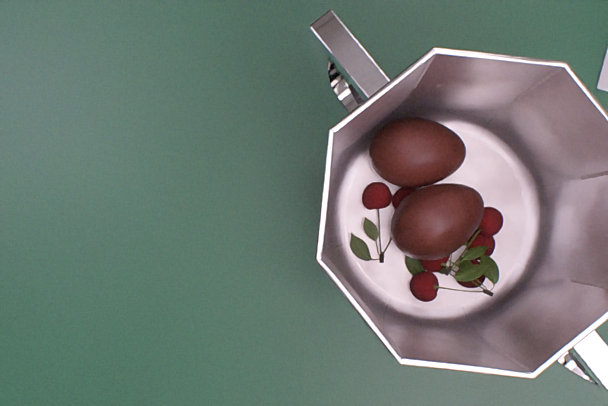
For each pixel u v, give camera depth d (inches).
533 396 34.52
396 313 33.07
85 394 34.54
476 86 28.37
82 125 34.87
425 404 34.51
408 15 34.99
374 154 31.80
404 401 34.51
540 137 30.34
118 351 34.59
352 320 34.62
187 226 34.74
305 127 34.86
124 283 34.67
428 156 31.18
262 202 34.77
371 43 34.96
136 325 34.62
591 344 24.53
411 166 31.23
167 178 34.80
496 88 28.35
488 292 31.97
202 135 34.85
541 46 34.95
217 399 34.53
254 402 34.52
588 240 28.24
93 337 34.61
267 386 34.54
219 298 34.65
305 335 34.60
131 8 35.01
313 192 34.78
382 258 33.03
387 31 34.97
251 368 34.56
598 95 34.88
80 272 34.69
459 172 33.42
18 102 34.90
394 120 32.17
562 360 29.09
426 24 34.98
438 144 31.28
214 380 34.55
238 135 34.85
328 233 32.99
